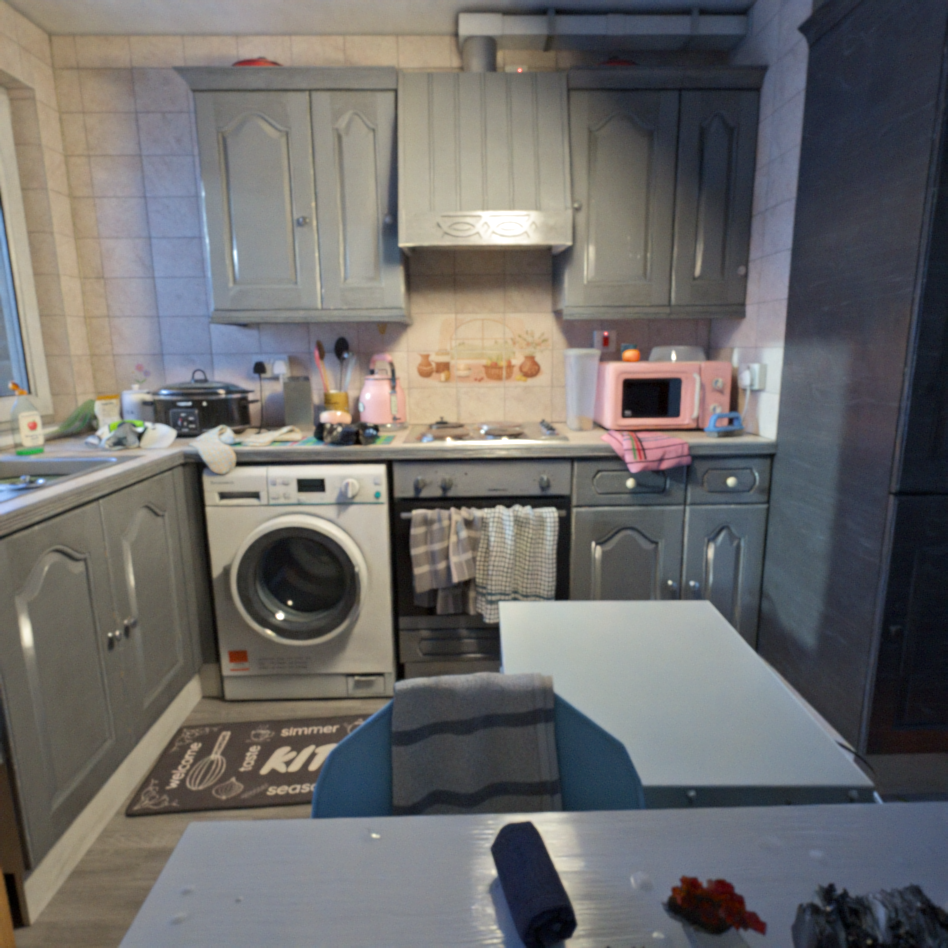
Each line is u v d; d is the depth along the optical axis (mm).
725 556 2117
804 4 1832
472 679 727
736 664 1128
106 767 1562
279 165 2103
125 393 2396
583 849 586
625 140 2114
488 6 2131
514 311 2527
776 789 817
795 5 1880
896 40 1455
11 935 1249
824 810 632
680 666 1123
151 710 1790
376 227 2158
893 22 1464
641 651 1180
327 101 2068
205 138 2081
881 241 1518
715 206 2163
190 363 2538
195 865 573
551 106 2069
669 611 1358
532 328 2542
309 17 2188
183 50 2314
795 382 1917
